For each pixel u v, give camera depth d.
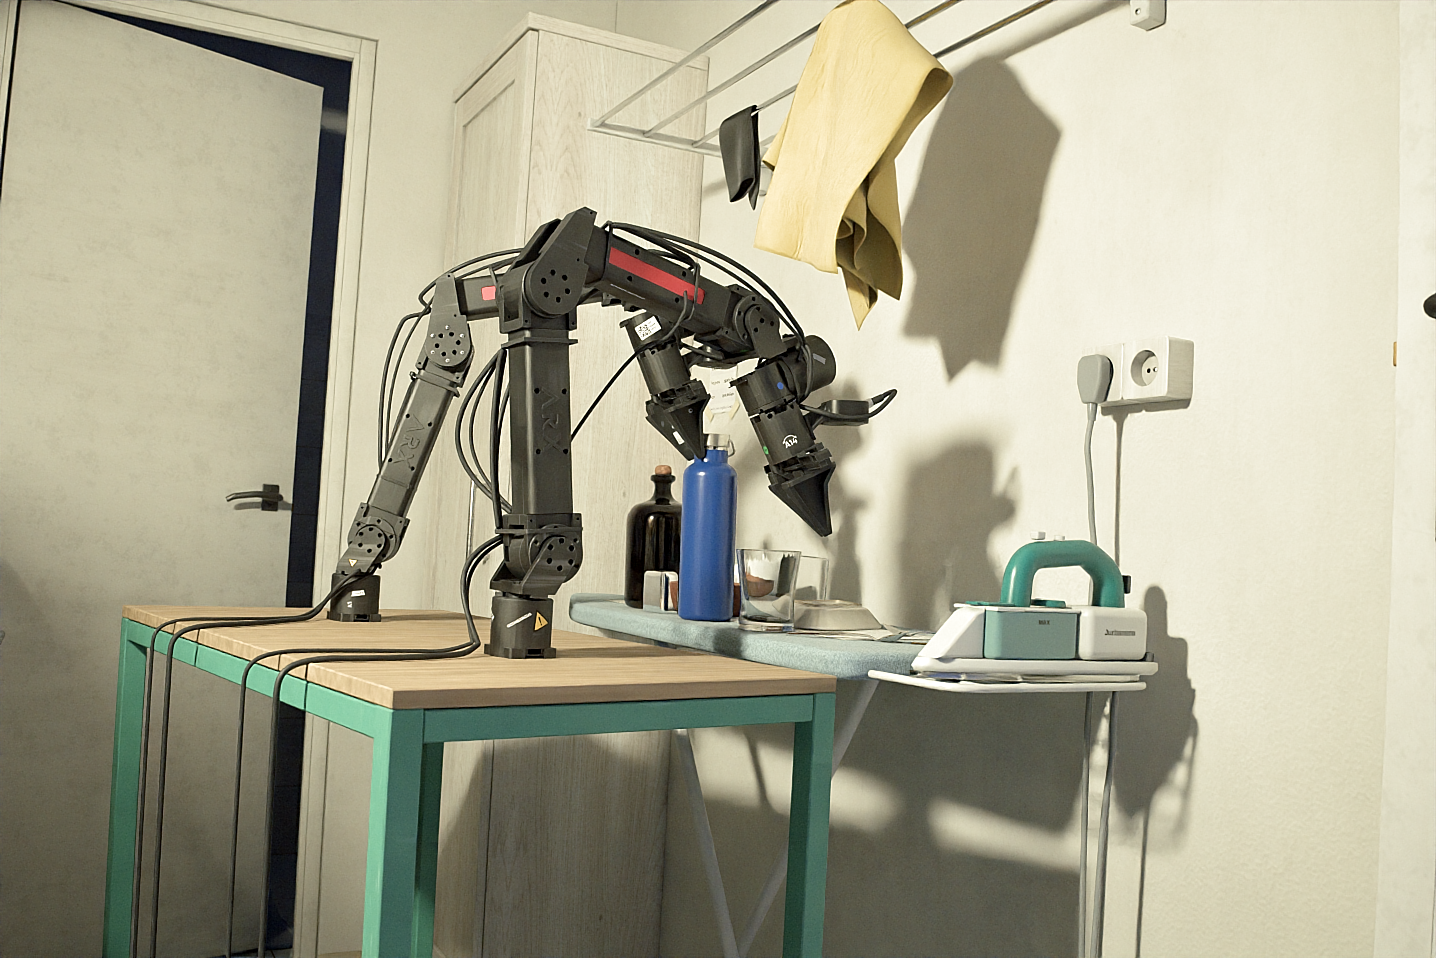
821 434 2.028
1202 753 1.319
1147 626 1.399
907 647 1.366
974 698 1.652
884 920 1.788
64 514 2.470
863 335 1.941
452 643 1.345
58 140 2.449
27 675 2.418
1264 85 1.304
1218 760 1.300
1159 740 1.372
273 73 2.793
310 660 1.077
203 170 2.676
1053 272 1.574
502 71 2.445
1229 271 1.331
